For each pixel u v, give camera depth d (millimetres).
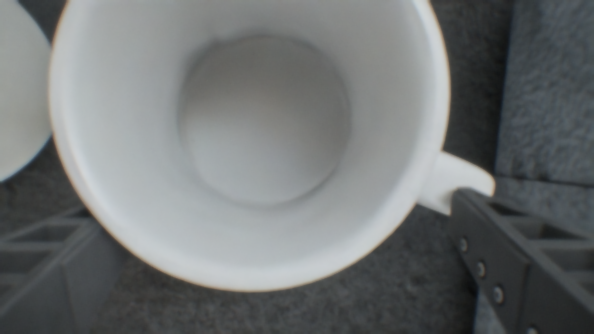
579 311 75
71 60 104
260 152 218
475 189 129
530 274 90
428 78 107
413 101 113
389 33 117
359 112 164
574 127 161
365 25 127
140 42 129
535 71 189
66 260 91
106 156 113
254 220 146
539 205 175
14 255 94
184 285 227
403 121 117
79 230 103
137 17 120
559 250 94
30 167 222
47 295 85
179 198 137
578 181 156
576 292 77
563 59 171
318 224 125
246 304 228
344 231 112
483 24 227
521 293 92
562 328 79
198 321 228
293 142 218
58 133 104
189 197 145
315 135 219
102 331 226
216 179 218
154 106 153
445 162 133
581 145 156
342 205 128
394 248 230
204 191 165
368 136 146
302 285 229
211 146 217
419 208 229
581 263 95
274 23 174
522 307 93
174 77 169
